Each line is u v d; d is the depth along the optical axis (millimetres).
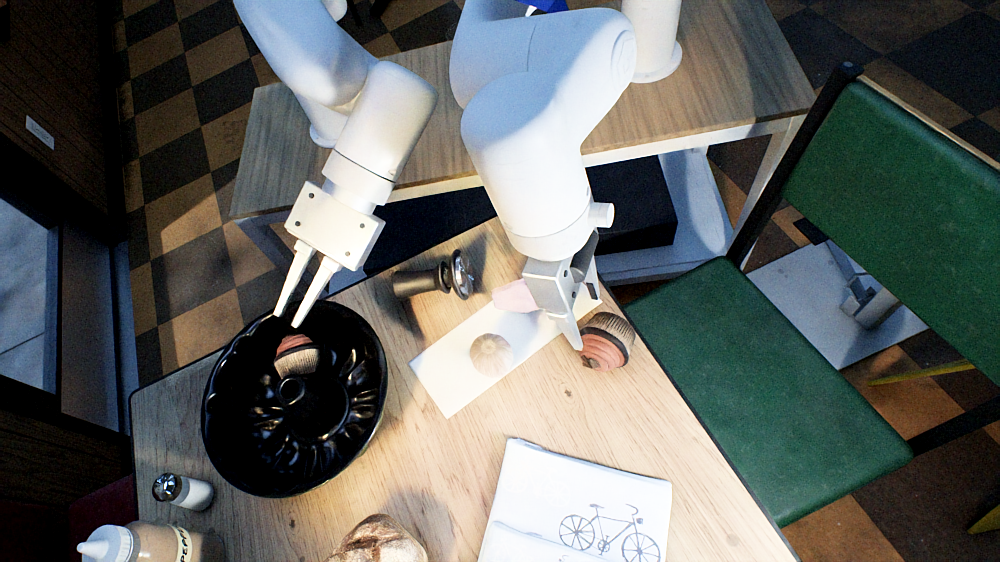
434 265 798
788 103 900
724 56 983
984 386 1174
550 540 582
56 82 2179
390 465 672
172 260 2020
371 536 555
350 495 668
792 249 1428
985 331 624
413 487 652
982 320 622
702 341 921
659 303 972
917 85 1561
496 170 374
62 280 1751
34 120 1907
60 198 1899
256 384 763
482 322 733
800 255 1404
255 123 1249
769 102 910
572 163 384
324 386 704
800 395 843
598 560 553
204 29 2766
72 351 1643
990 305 608
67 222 1920
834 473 783
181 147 2339
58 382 1532
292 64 497
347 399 726
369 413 709
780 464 806
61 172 1918
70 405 1534
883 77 1603
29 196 1788
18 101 1867
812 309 1332
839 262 1274
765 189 856
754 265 1434
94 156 2196
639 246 1362
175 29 2844
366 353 736
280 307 619
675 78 988
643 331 956
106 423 1639
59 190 1874
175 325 1863
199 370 819
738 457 825
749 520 549
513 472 620
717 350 907
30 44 2121
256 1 496
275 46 498
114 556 527
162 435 781
